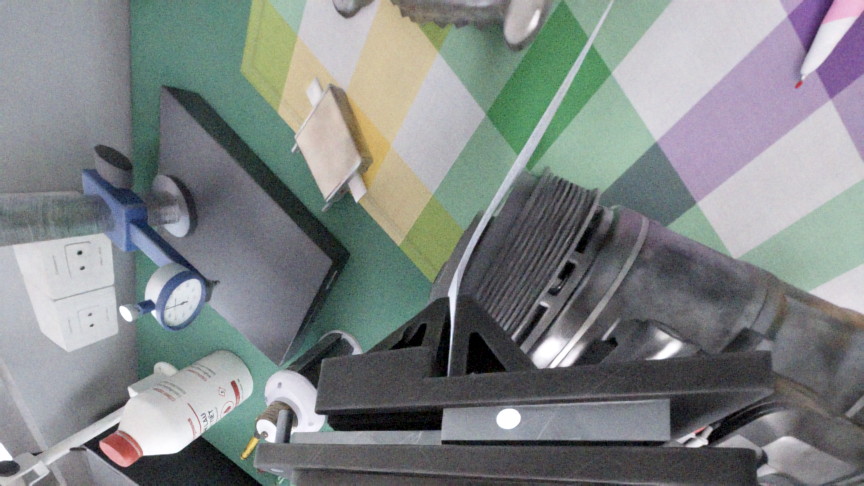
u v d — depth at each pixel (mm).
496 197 112
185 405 398
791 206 193
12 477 400
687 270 149
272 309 345
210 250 329
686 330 149
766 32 162
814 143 176
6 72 247
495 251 159
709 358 51
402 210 275
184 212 302
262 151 291
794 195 190
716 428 139
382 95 234
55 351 462
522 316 165
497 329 92
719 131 186
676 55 176
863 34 153
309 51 235
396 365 75
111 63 293
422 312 100
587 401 59
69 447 458
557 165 221
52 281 346
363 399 77
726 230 209
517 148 224
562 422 60
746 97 176
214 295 366
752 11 160
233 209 291
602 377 57
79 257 351
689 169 199
